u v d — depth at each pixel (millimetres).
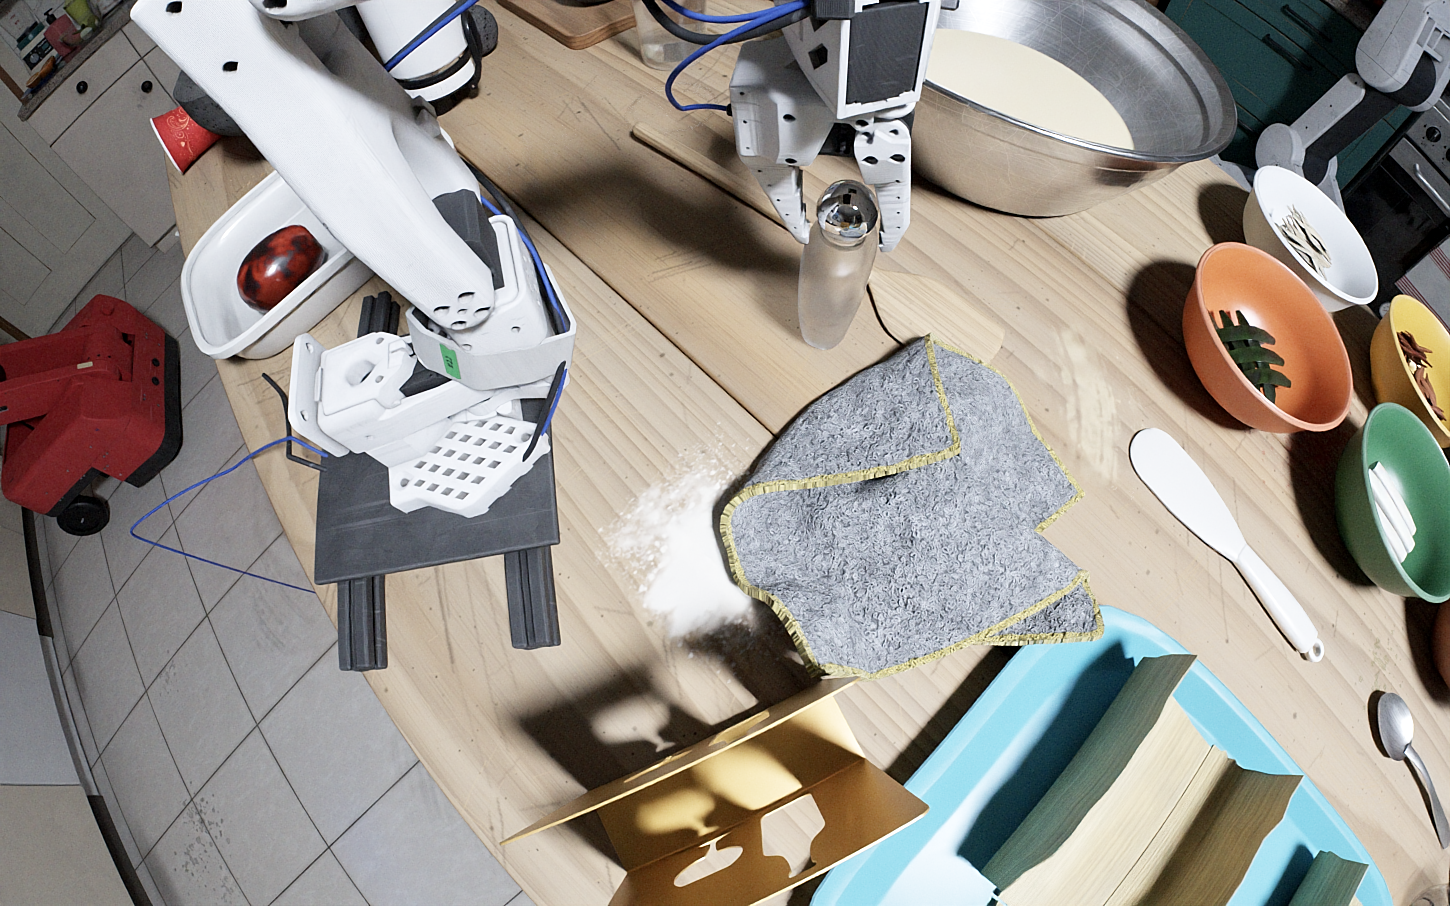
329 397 214
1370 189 1065
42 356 878
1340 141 927
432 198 180
